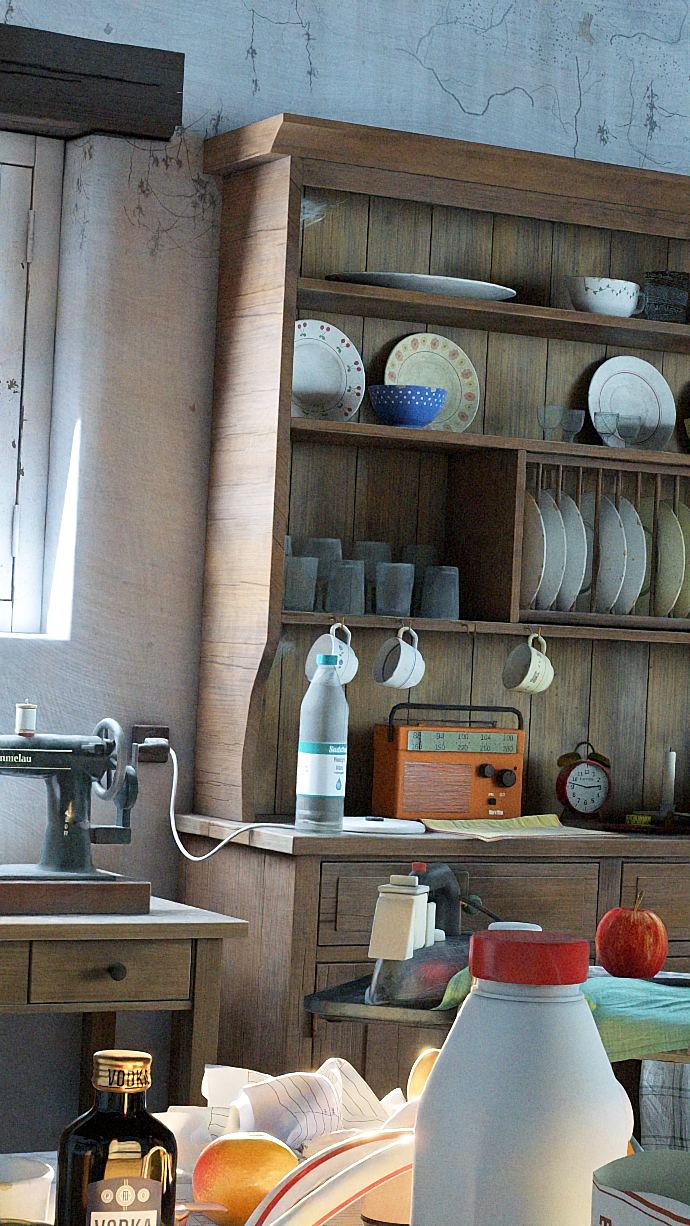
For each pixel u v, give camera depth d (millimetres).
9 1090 4451
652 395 5026
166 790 4585
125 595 4544
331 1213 1311
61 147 4605
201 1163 1622
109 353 4523
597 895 4484
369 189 4464
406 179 4498
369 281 4539
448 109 4844
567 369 4949
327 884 4231
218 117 4618
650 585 4818
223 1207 1563
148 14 4556
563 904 4443
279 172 4423
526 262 4903
